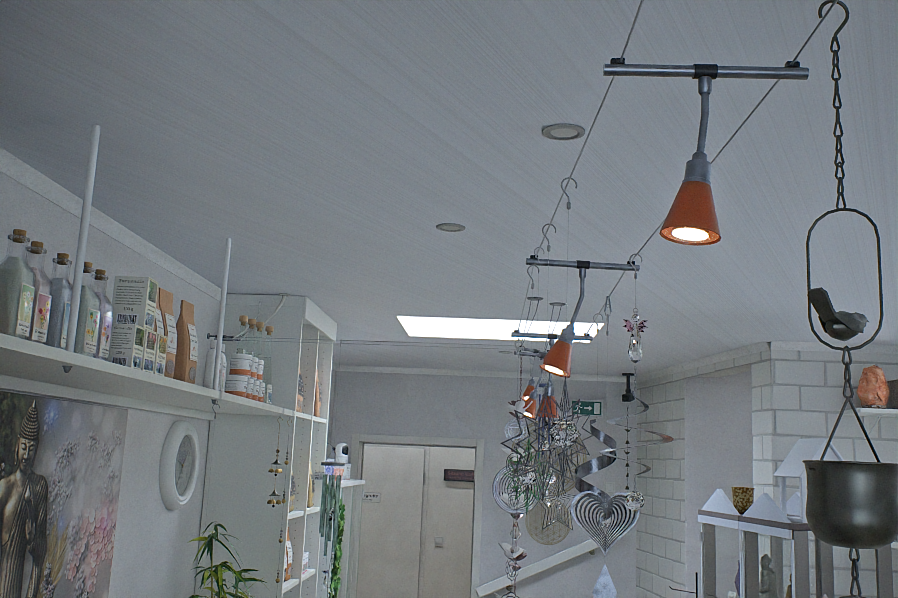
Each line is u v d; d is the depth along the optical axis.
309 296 3.745
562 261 1.526
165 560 3.209
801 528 3.204
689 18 1.310
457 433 6.405
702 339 4.469
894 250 2.578
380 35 1.405
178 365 2.595
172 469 3.132
